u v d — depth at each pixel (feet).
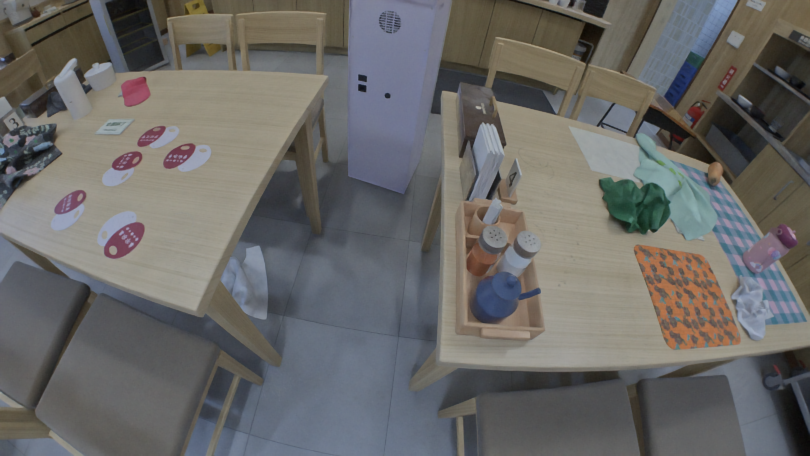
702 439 1.500
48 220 1.377
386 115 4.105
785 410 2.455
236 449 2.446
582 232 1.750
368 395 3.027
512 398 1.863
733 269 1.635
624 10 8.528
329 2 7.602
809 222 2.515
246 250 4.016
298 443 2.598
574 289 1.468
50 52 5.782
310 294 3.776
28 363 1.419
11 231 1.260
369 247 4.348
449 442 2.733
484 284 1.245
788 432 2.201
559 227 1.759
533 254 1.274
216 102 2.376
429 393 3.090
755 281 1.564
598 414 1.757
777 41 3.207
